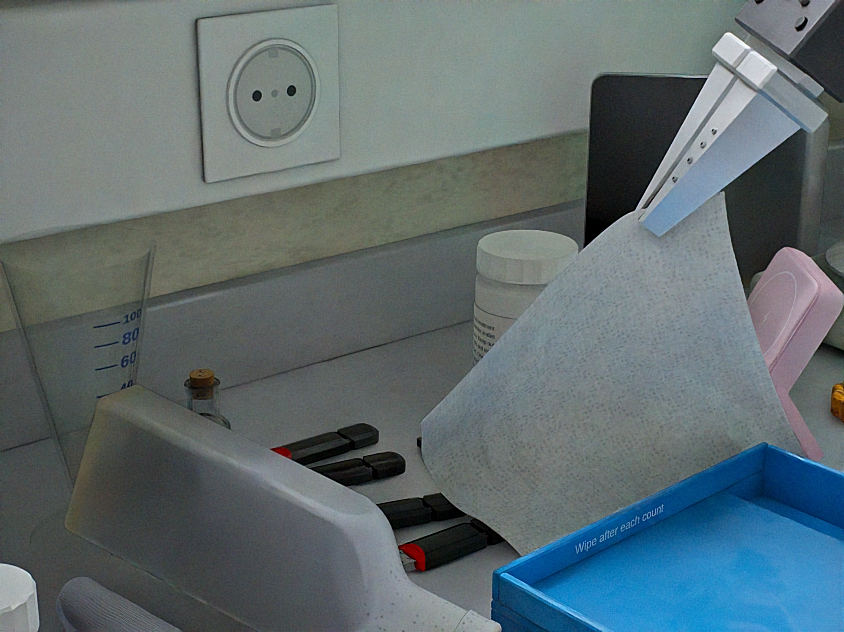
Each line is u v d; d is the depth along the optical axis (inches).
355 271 34.35
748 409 28.26
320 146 31.03
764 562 24.77
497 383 26.38
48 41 26.81
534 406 27.53
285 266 33.88
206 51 28.71
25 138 27.06
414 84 32.32
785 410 28.86
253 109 29.72
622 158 34.42
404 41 31.82
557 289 25.44
